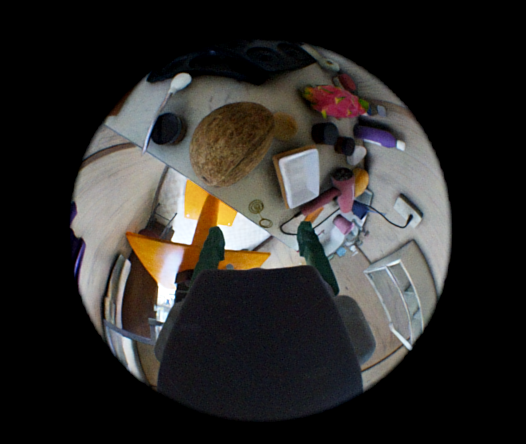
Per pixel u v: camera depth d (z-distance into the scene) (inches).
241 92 2.59
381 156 4.71
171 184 25.96
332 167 8.24
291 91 2.72
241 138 2.66
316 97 2.38
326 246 33.29
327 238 33.46
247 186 7.86
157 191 23.53
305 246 3.59
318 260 2.60
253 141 2.93
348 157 6.99
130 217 12.48
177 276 10.97
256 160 3.86
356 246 28.77
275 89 2.62
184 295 9.48
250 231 55.01
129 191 8.79
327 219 14.95
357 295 21.28
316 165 6.05
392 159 3.33
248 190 8.14
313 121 4.68
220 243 3.98
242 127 2.43
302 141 5.99
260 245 64.83
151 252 7.41
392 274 7.32
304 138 5.81
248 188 8.01
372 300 16.22
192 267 11.39
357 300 20.39
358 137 5.00
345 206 10.25
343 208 10.98
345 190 7.91
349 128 4.79
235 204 8.71
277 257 52.69
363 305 17.84
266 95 3.00
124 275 8.67
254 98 3.10
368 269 18.76
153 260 8.27
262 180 7.83
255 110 2.29
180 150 4.24
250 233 56.13
